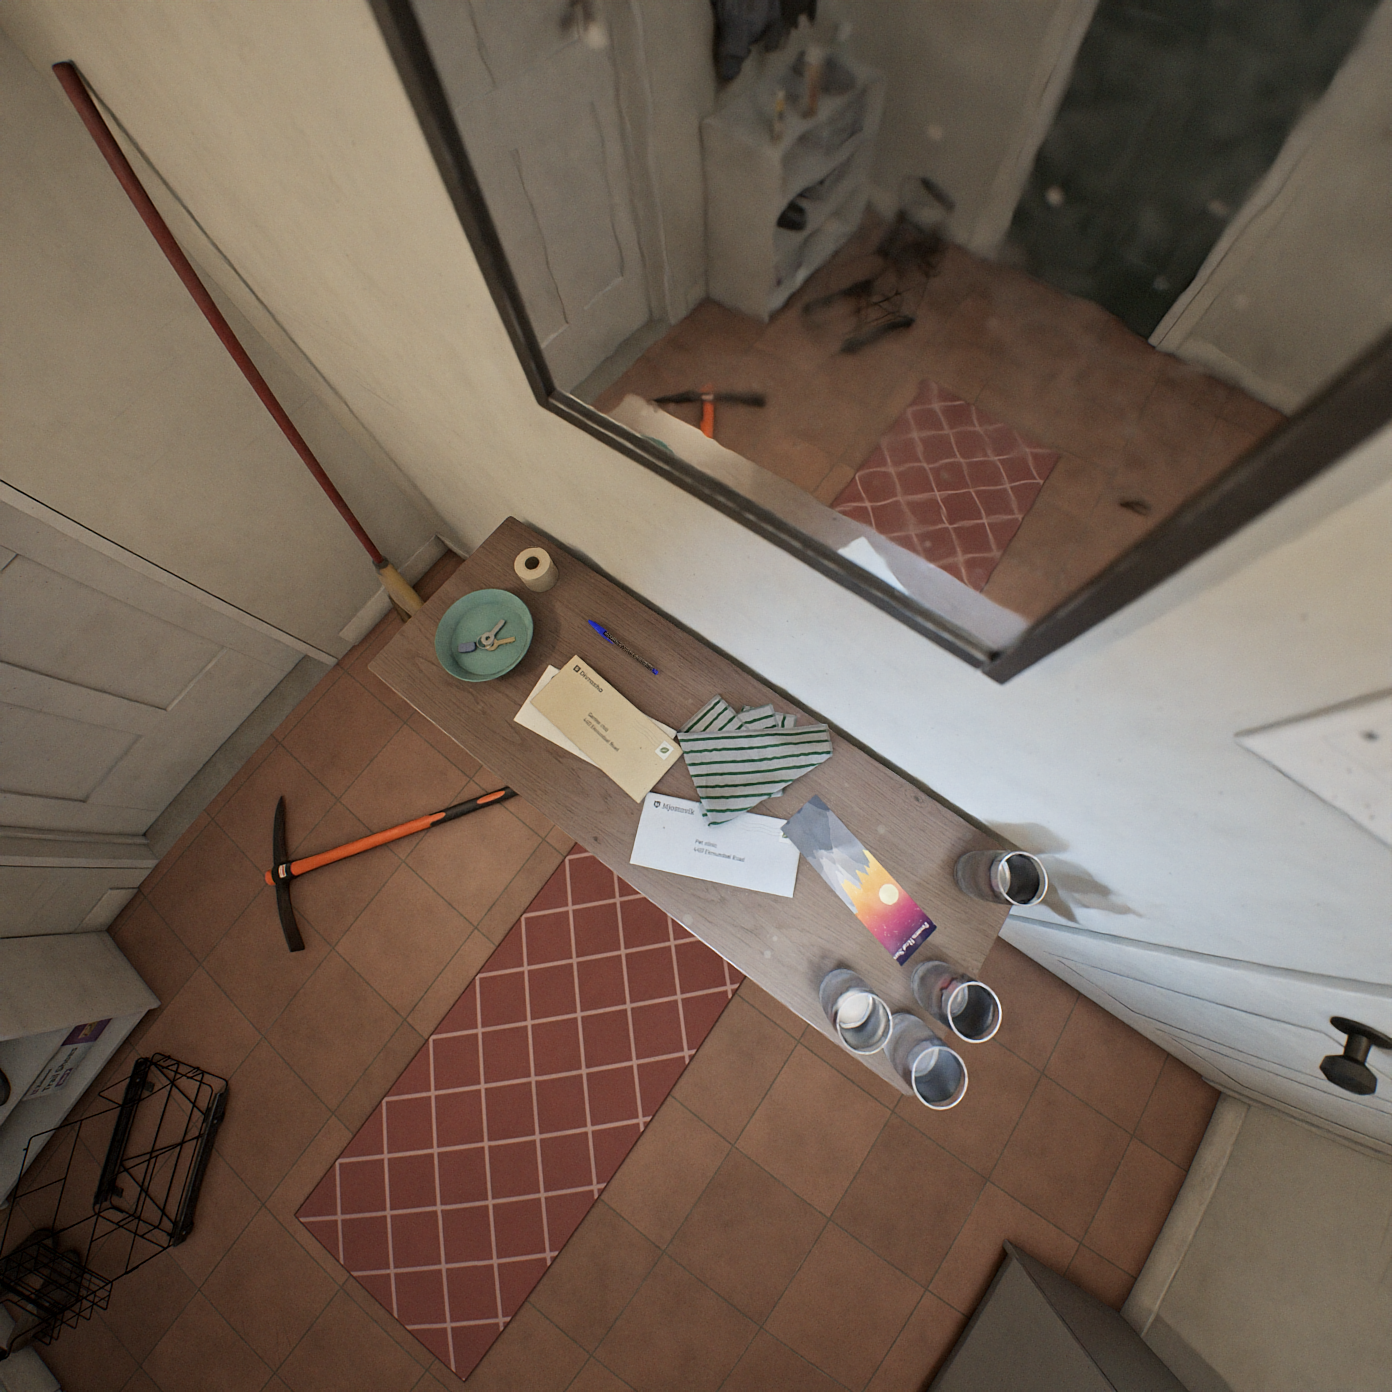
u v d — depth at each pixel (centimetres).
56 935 128.6
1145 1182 121.5
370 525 152.7
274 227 57.0
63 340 78.4
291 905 145.5
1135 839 51.2
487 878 148.2
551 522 86.5
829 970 69.4
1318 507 19.2
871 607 47.4
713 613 74.4
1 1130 119.4
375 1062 132.8
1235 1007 69.8
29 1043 111.6
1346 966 43.8
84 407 85.8
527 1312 114.6
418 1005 137.5
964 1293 115.0
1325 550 20.2
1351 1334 69.4
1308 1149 100.3
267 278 73.0
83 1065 126.4
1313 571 21.2
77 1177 120.5
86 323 79.8
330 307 67.5
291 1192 122.2
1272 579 22.7
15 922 118.4
